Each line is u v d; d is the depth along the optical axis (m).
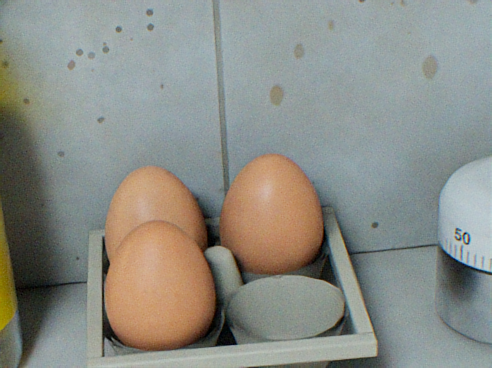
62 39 0.511
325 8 0.504
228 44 0.512
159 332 0.464
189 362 0.461
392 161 0.541
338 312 0.484
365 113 0.529
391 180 0.546
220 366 0.461
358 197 0.551
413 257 0.559
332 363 0.498
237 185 0.503
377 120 0.531
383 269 0.553
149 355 0.464
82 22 0.507
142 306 0.461
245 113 0.529
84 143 0.536
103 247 0.544
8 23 0.507
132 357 0.464
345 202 0.552
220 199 0.551
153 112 0.528
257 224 0.496
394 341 0.506
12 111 0.528
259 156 0.503
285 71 0.518
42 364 0.523
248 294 0.499
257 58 0.515
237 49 0.513
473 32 0.509
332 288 0.491
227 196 0.509
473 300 0.487
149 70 0.518
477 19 0.506
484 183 0.480
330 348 0.456
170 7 0.504
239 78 0.520
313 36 0.510
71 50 0.513
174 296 0.459
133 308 0.463
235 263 0.497
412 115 0.529
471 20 0.507
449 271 0.493
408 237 0.562
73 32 0.509
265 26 0.508
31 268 0.570
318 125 0.532
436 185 0.547
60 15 0.505
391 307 0.527
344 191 0.549
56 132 0.533
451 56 0.515
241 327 0.496
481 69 0.518
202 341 0.472
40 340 0.539
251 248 0.501
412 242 0.563
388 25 0.508
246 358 0.459
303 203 0.496
